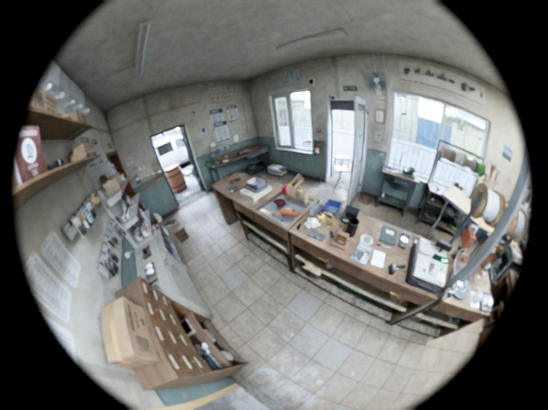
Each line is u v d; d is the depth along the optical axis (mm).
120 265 763
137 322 313
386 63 1341
